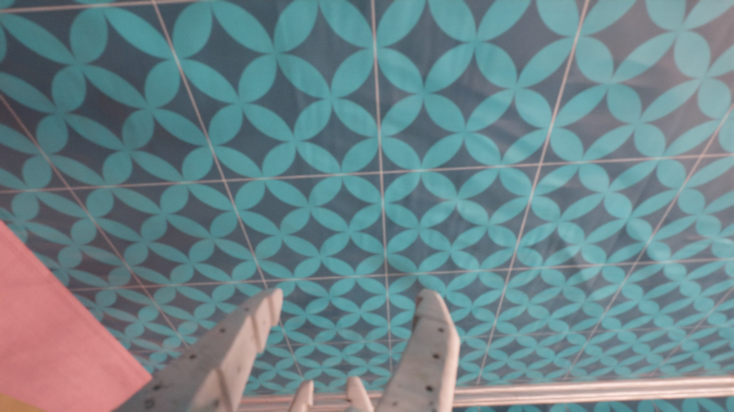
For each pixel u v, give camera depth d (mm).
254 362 442
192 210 285
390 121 239
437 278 345
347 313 379
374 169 264
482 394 489
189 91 224
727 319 402
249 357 101
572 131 247
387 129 243
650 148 257
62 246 308
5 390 285
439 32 205
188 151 251
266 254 319
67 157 252
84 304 360
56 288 333
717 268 344
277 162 258
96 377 374
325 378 473
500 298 368
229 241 308
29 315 307
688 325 408
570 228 306
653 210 295
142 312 371
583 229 307
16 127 237
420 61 215
